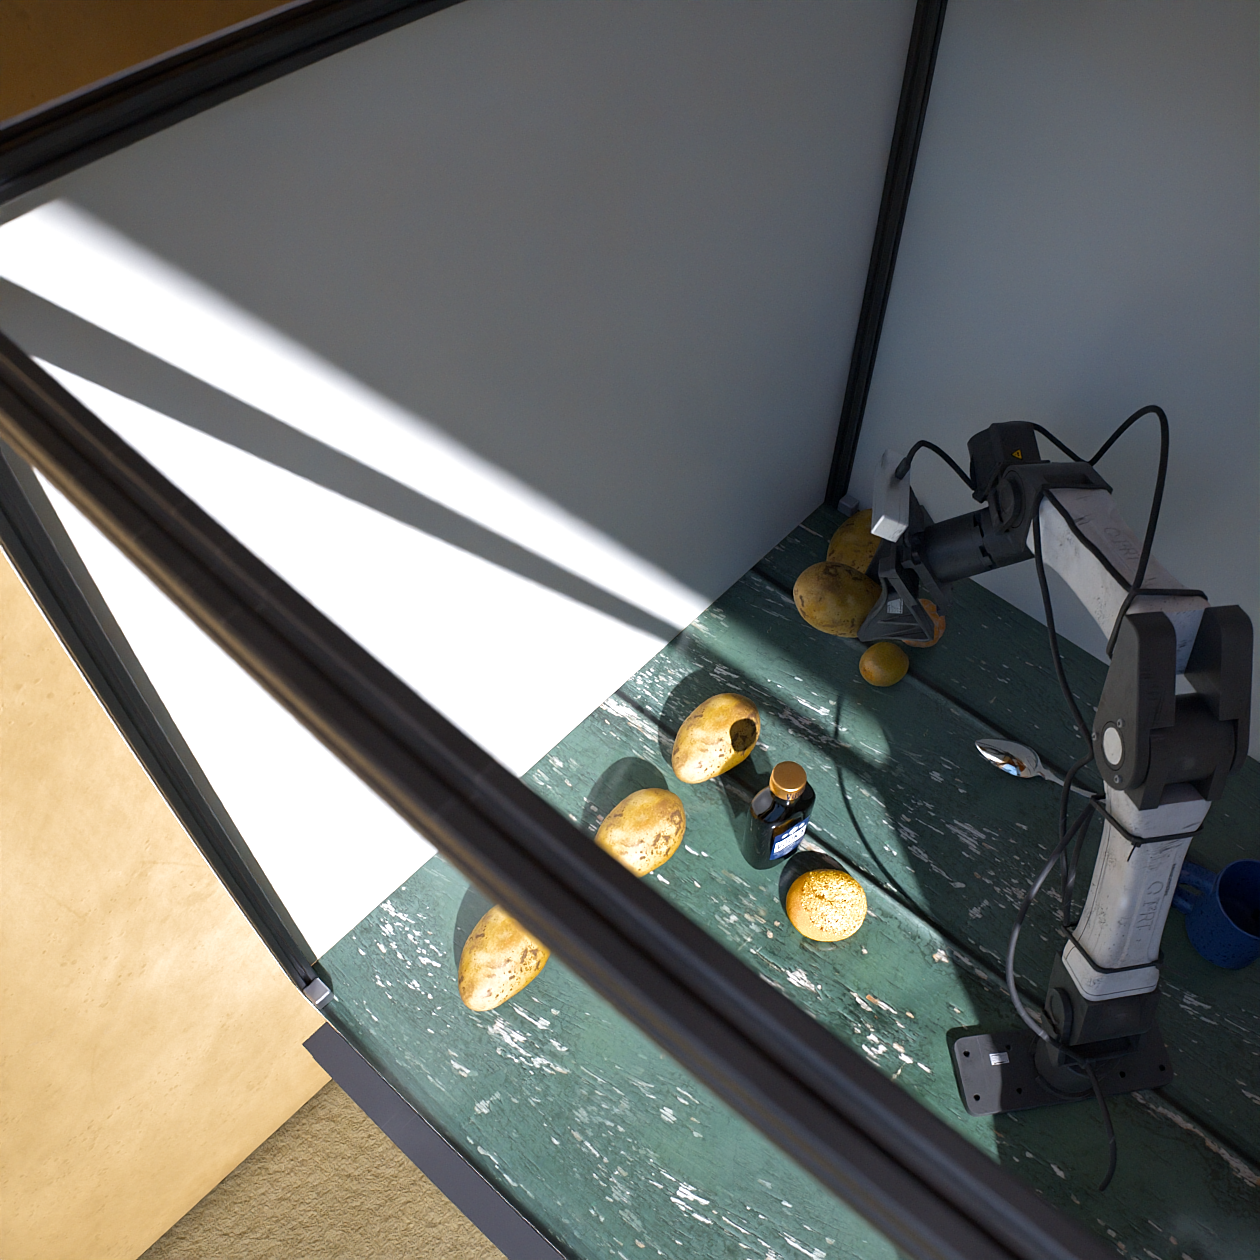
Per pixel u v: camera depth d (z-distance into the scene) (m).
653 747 1.156
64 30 0.586
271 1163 1.642
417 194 0.599
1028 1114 0.929
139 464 0.290
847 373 1.209
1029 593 1.250
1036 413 1.091
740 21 0.725
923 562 0.990
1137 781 0.726
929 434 1.210
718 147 0.790
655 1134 0.919
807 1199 0.886
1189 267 0.883
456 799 0.231
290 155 0.520
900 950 1.023
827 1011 0.987
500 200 0.651
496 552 0.867
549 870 0.226
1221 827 1.104
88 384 0.504
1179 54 0.782
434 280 0.648
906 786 1.132
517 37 0.586
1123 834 0.763
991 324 1.063
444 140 0.591
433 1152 0.908
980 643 1.246
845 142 0.925
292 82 0.497
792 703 1.192
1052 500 0.841
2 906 0.940
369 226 0.585
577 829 0.227
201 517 0.278
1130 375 0.988
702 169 0.790
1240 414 0.932
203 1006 1.301
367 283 0.608
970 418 1.156
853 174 0.968
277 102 0.497
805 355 1.101
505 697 1.011
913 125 0.962
